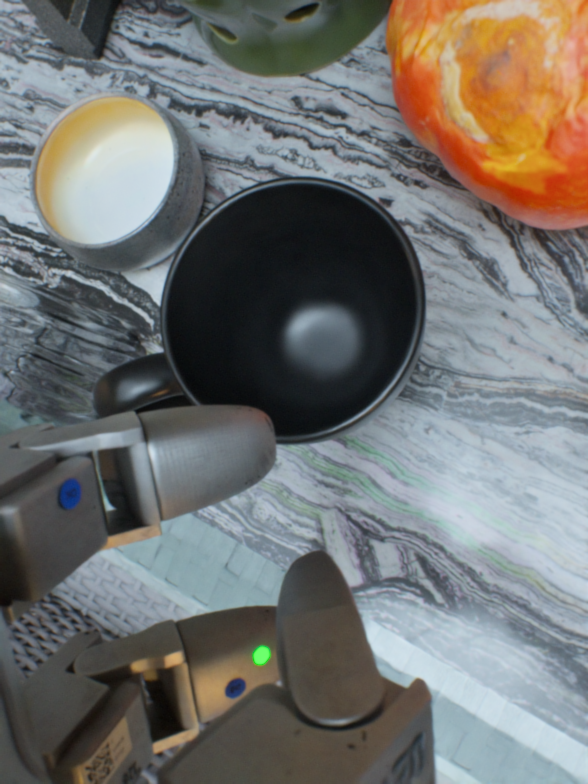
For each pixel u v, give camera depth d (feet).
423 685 0.322
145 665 0.509
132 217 1.101
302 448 1.004
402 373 0.695
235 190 1.082
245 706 0.321
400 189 1.013
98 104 1.034
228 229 0.811
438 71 0.753
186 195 0.987
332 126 1.053
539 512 0.911
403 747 0.298
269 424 0.515
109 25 1.175
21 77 1.217
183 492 0.476
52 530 0.399
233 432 0.488
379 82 1.042
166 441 0.466
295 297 0.978
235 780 0.281
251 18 0.938
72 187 1.123
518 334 0.945
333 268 0.935
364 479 0.976
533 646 0.893
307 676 0.336
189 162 0.987
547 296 0.941
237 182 1.083
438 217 0.993
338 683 0.329
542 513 0.910
